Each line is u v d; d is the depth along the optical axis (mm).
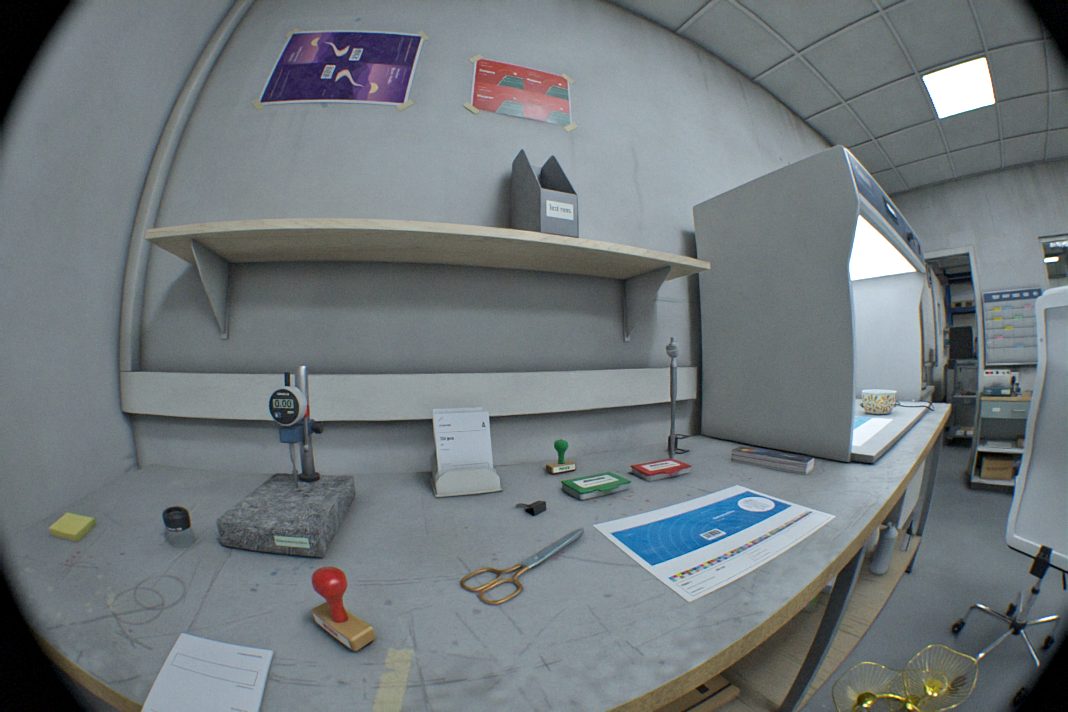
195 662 108
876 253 948
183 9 266
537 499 617
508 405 843
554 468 758
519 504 588
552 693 189
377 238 615
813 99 1494
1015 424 1127
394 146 788
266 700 116
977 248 1513
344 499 492
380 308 779
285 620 218
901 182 2048
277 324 678
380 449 767
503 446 886
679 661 212
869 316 1306
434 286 830
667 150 1148
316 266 717
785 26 1015
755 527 434
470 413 679
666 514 524
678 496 597
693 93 1247
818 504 462
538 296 935
